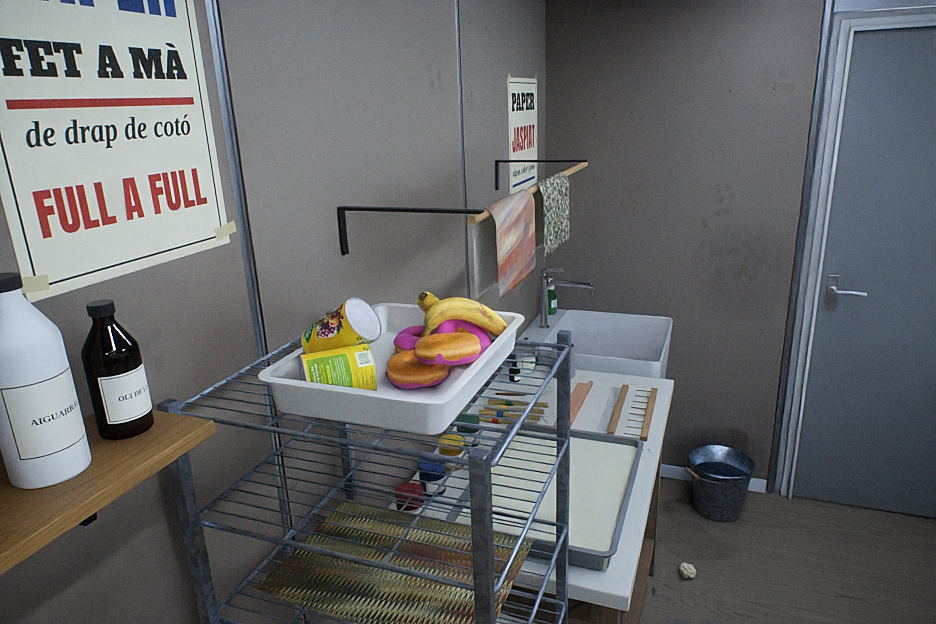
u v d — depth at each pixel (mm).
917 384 2739
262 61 1159
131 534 971
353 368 956
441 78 1872
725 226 2821
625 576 1439
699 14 2615
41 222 804
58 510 674
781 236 2754
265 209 1198
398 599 1118
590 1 2742
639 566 2402
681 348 3051
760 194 2734
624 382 2407
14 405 679
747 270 2843
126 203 916
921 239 2577
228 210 1108
